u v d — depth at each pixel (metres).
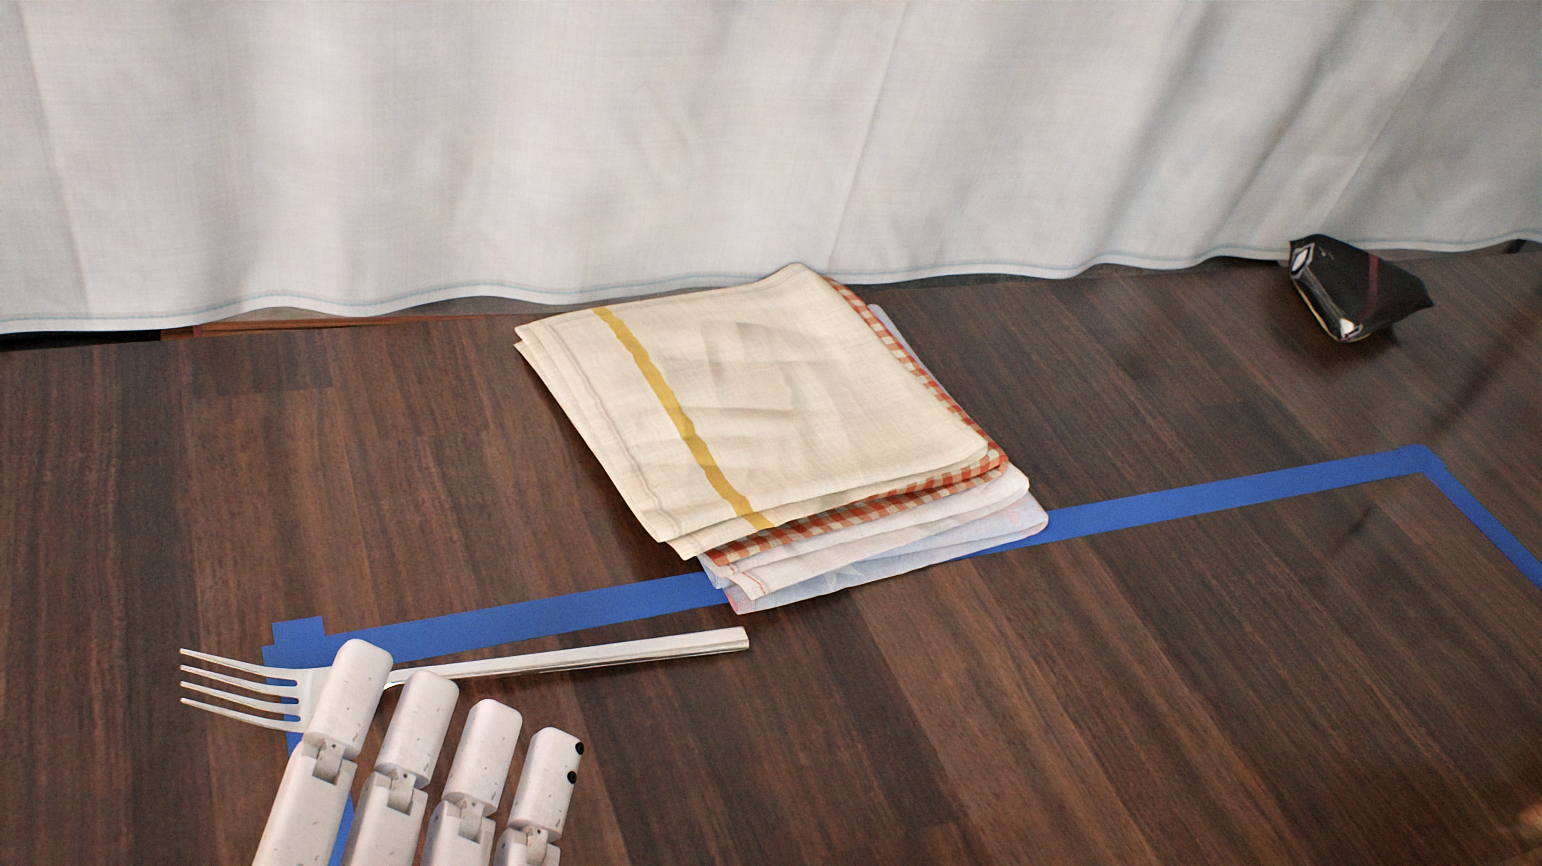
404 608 0.422
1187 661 0.474
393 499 0.458
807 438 0.503
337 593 0.421
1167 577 0.507
